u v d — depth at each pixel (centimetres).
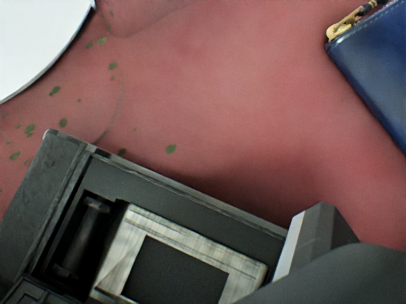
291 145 25.2
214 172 25.1
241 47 27.2
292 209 24.2
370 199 24.0
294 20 27.5
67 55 27.9
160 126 26.1
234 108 26.1
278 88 26.3
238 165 25.1
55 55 26.1
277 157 25.1
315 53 26.7
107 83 27.1
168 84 26.8
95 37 28.1
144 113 26.4
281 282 5.0
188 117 26.1
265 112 25.9
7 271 20.7
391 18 25.0
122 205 21.6
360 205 24.0
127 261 20.8
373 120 25.3
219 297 20.3
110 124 26.3
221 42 27.4
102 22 26.6
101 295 20.5
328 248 8.8
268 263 20.5
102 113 26.6
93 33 28.2
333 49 25.2
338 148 25.0
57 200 21.3
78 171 21.9
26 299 19.6
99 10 24.8
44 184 21.8
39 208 21.4
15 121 26.8
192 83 26.7
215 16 27.9
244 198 24.5
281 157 25.0
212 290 20.4
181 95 26.5
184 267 20.8
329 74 26.3
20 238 21.1
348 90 25.9
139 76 27.1
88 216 21.7
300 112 25.7
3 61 26.2
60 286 20.9
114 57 27.6
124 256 20.9
